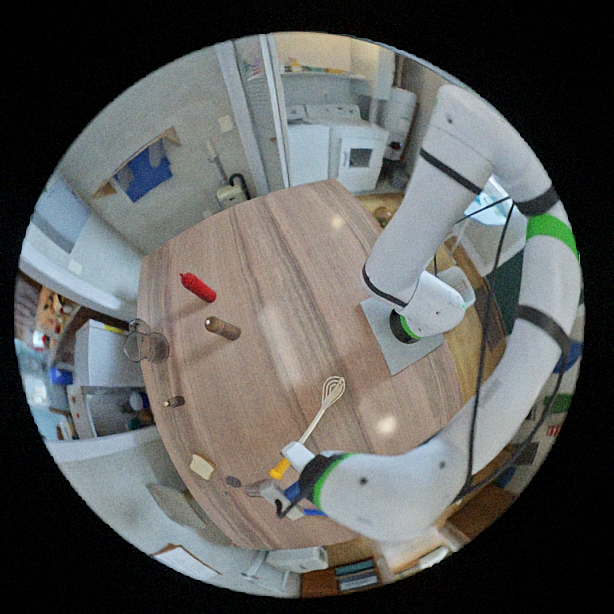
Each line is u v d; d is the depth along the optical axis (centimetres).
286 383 54.3
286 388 53.8
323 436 48.4
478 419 10.0
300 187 80.0
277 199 77.8
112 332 79.5
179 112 32.8
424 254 23.7
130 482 29.2
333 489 11.9
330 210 73.3
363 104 92.8
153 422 117.0
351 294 61.1
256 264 67.0
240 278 65.8
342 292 61.5
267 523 35.6
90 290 55.6
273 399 53.0
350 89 69.7
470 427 10.0
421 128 89.3
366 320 58.2
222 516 36.0
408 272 28.3
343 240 67.8
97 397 122.5
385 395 50.7
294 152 109.8
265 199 78.5
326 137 98.9
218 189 108.7
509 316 103.3
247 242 70.6
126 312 90.9
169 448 47.2
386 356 53.3
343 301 60.6
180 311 63.9
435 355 52.5
